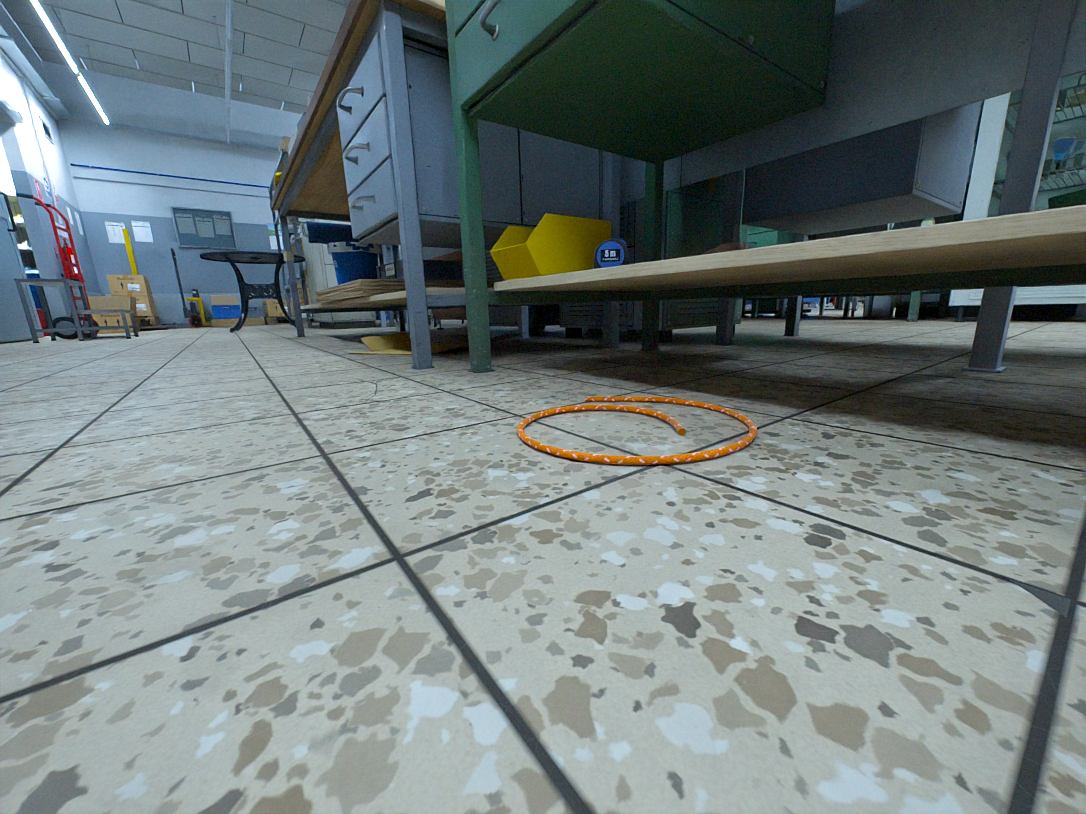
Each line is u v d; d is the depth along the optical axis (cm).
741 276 73.1
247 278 756.4
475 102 89.5
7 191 584.8
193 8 494.2
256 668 18.4
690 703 16.2
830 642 18.9
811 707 15.9
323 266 409.9
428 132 107.5
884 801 12.8
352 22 101.2
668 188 135.5
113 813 13.2
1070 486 33.2
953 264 60.2
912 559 24.6
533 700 16.5
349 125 124.8
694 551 26.1
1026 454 40.1
